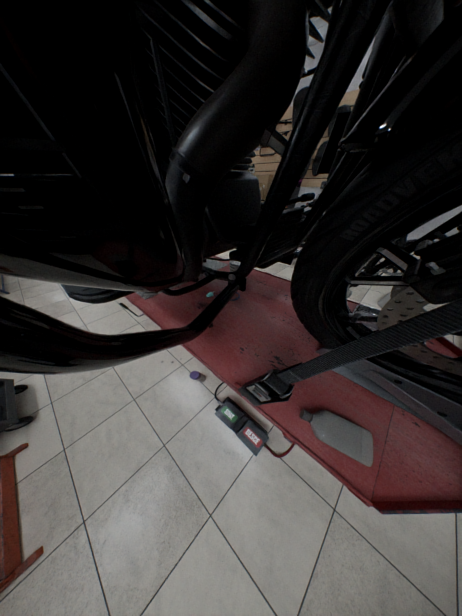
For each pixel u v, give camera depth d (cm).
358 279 28.2
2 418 81.4
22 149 5.4
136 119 7.1
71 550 58.5
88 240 8.7
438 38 9.7
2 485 67.9
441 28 9.6
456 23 9.1
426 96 10.5
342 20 9.6
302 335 52.5
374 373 35.6
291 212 28.2
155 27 19.2
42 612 50.2
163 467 75.0
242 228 34.5
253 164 342.2
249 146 16.5
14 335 5.1
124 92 6.3
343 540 59.2
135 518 63.8
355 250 21.7
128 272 12.1
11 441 83.4
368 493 26.2
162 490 69.5
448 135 11.8
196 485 70.4
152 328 144.9
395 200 15.9
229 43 16.0
